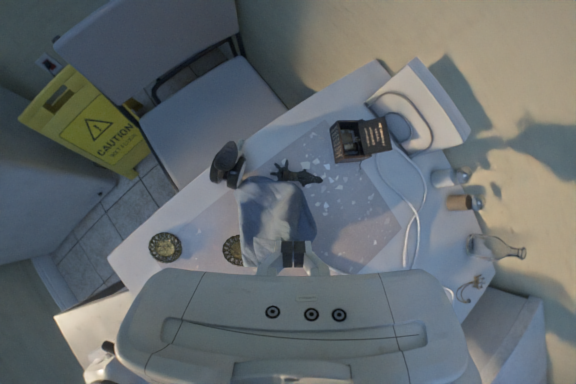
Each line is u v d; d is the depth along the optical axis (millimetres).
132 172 929
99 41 276
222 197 309
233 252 302
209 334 88
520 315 296
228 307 101
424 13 226
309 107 335
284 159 324
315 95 338
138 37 332
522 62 152
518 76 168
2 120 336
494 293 405
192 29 405
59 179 550
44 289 707
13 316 466
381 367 66
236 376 66
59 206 646
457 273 363
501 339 295
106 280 916
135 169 976
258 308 100
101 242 925
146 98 999
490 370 260
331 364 65
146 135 567
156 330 84
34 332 518
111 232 938
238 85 605
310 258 146
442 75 281
